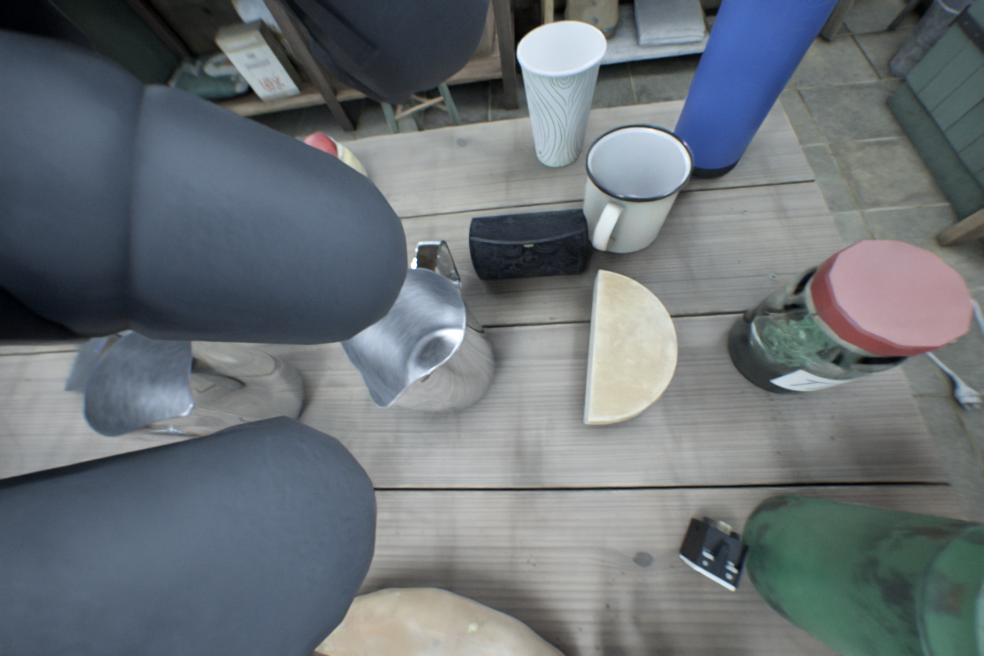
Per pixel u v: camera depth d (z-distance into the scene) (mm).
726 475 253
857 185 1228
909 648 123
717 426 266
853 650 152
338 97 1530
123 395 240
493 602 242
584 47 311
